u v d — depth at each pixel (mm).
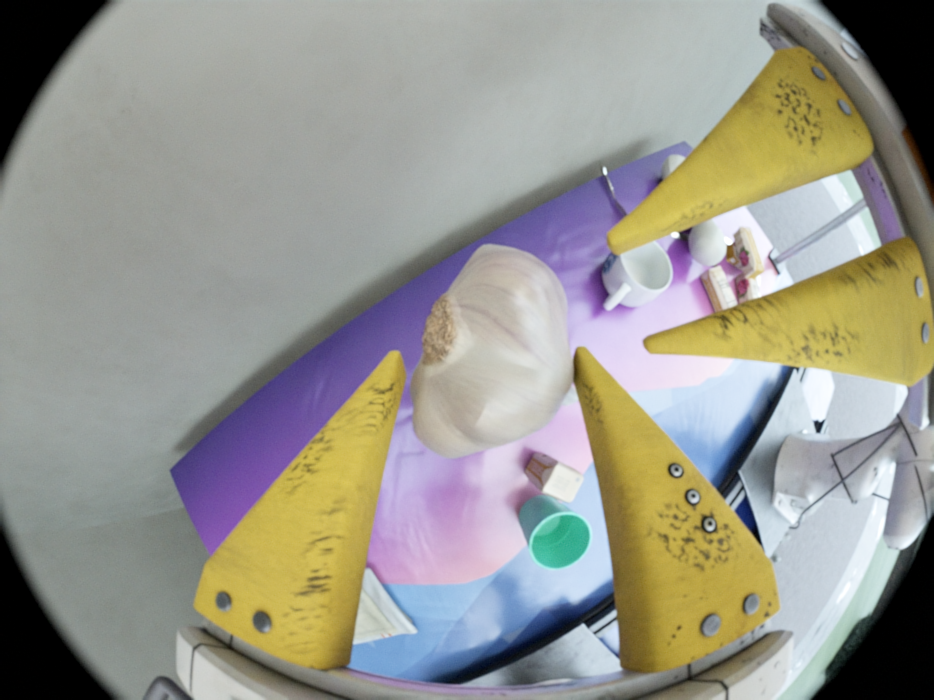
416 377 100
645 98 408
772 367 421
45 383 89
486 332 79
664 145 705
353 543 53
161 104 79
